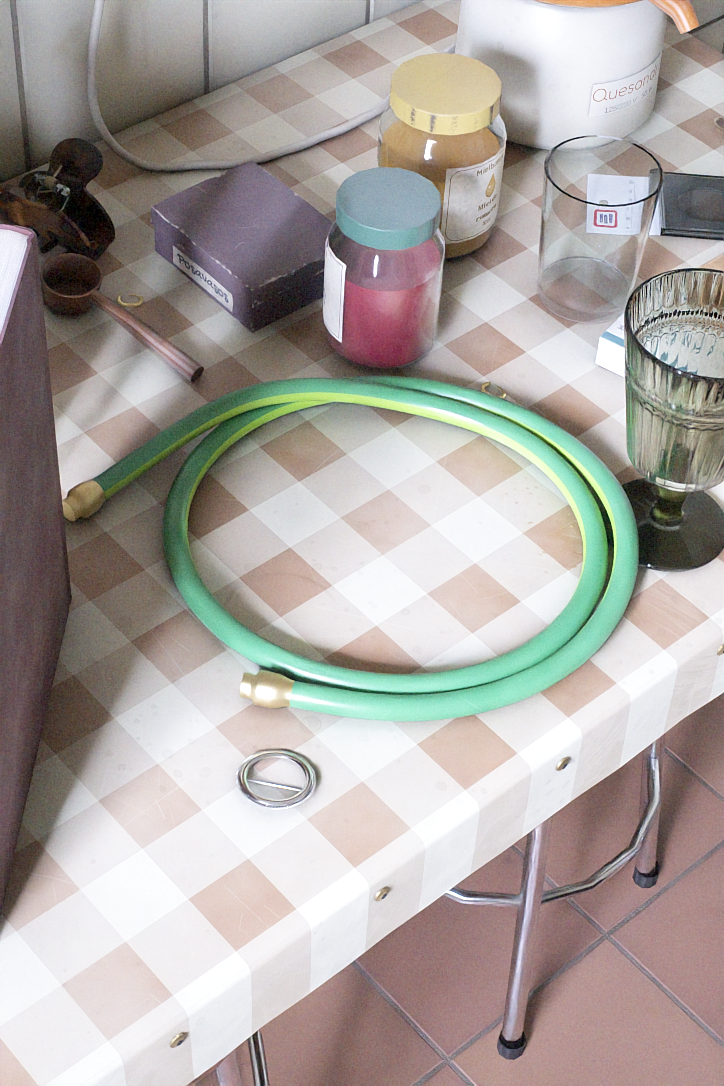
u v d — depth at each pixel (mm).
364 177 1113
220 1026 889
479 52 1286
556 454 1094
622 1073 1678
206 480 1087
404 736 970
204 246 1173
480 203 1202
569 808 1869
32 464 878
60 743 957
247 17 1335
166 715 972
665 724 1049
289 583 1037
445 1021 1706
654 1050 1695
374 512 1076
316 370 1154
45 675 958
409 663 1002
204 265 1180
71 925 887
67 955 876
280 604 1026
